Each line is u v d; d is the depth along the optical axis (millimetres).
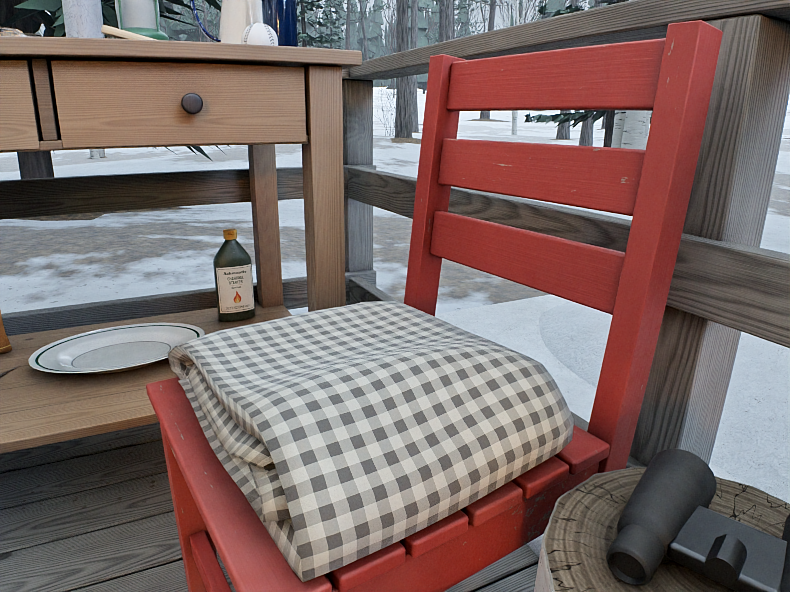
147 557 953
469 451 456
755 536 379
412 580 457
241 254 1329
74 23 1004
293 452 404
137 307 1405
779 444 1190
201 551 716
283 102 885
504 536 518
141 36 1011
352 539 390
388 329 664
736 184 575
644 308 537
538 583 432
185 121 826
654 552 375
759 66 538
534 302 2389
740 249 556
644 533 386
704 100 501
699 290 604
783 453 1170
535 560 962
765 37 530
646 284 532
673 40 489
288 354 587
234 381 515
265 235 1414
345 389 463
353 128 1551
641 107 538
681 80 486
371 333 650
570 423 531
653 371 701
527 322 2148
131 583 895
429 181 815
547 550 419
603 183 581
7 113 718
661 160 509
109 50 731
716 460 1241
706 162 596
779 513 453
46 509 1064
